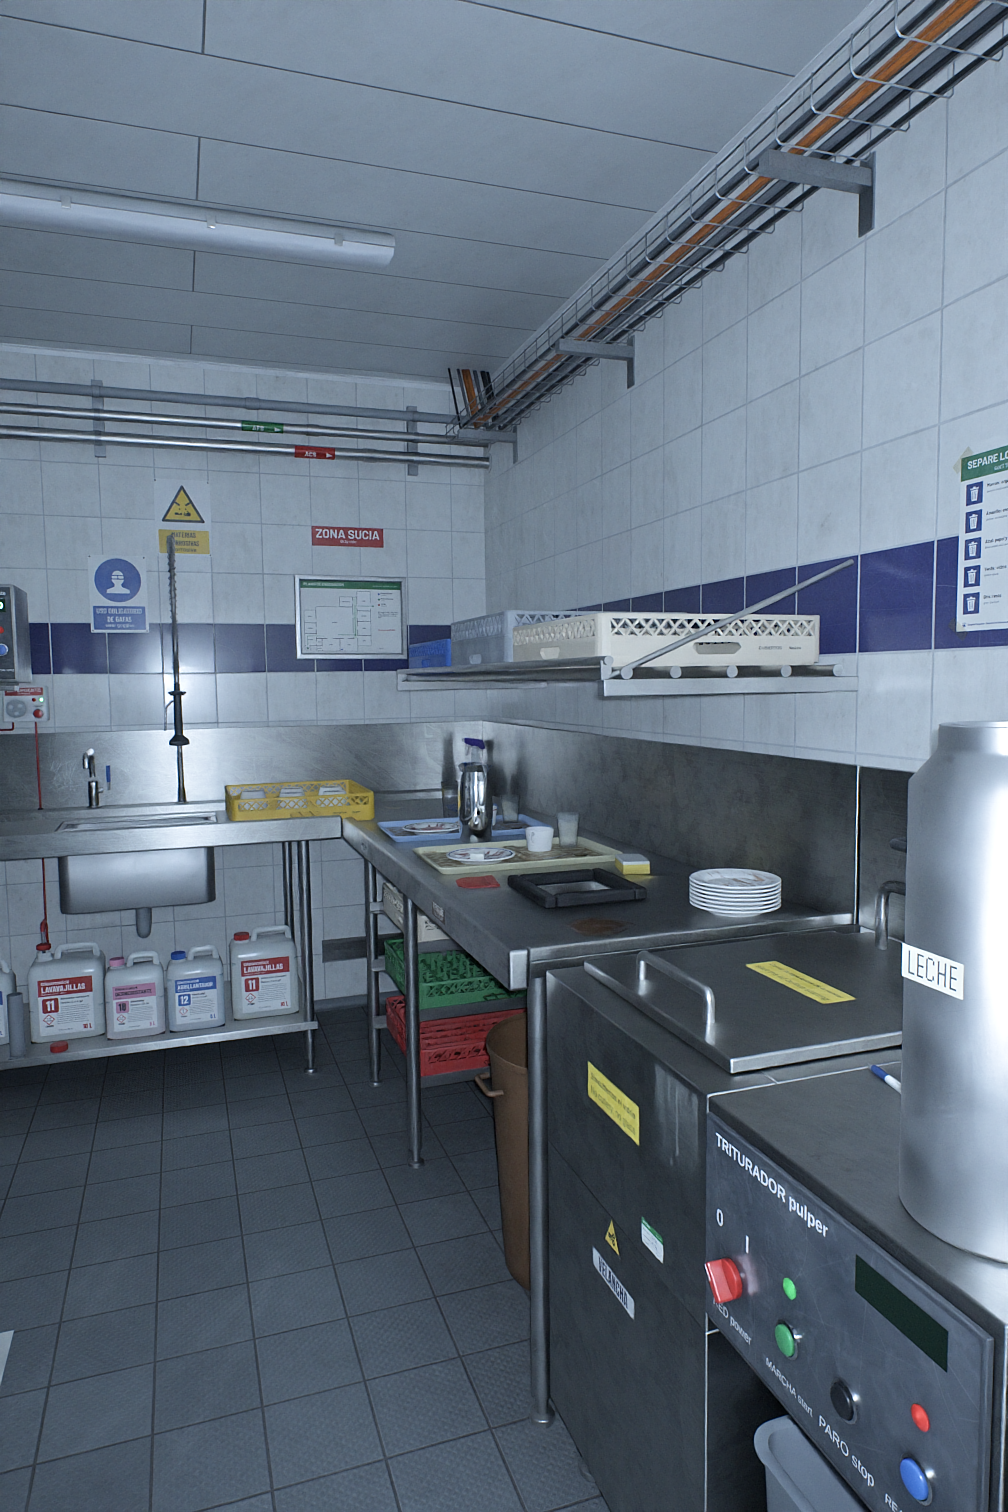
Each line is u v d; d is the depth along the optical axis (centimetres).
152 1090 324.4
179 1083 329.8
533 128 214.1
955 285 162.0
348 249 258.9
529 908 204.8
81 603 360.7
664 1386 125.8
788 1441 114.0
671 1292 122.9
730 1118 107.6
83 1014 321.0
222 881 385.8
